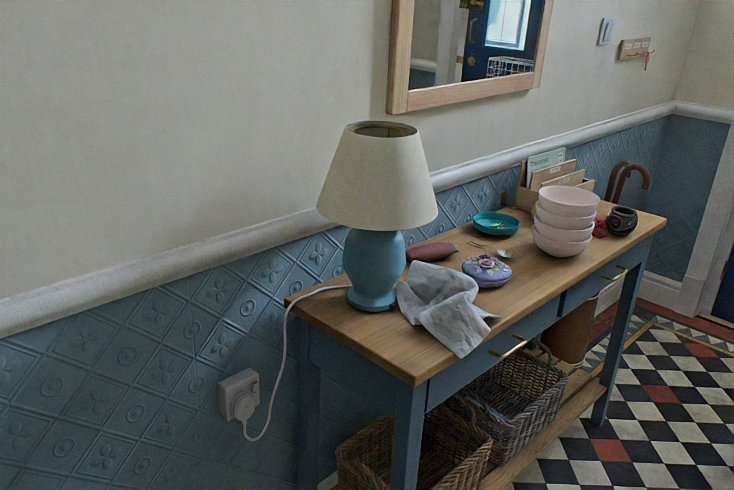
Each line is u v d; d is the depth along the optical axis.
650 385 2.416
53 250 0.956
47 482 1.082
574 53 1.952
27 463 1.043
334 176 1.163
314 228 1.328
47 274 0.961
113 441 1.155
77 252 0.984
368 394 1.246
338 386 1.617
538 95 1.875
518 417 1.691
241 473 1.449
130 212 1.028
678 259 2.914
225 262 1.196
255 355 1.353
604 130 2.255
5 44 0.821
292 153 1.241
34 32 0.841
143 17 0.939
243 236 1.199
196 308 1.193
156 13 0.951
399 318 1.265
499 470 1.734
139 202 1.033
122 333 1.092
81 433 1.099
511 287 1.413
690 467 2.018
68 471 1.106
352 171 1.130
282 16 1.118
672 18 2.428
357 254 1.227
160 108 1.006
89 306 1.019
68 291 0.977
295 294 1.340
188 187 1.092
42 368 1.006
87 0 0.875
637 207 2.868
